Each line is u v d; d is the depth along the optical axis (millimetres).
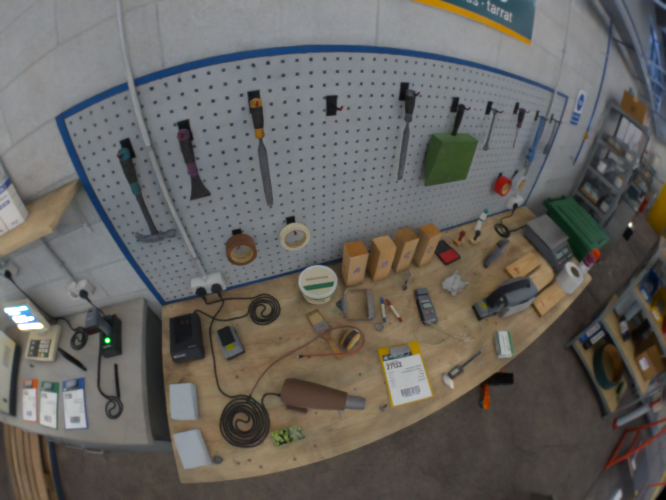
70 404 570
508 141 1057
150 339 956
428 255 1160
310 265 1181
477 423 1320
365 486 1104
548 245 1162
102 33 342
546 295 1013
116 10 295
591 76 907
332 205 980
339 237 1117
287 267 1137
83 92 420
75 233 669
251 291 1106
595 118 1259
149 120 545
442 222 1316
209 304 1040
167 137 599
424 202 1150
